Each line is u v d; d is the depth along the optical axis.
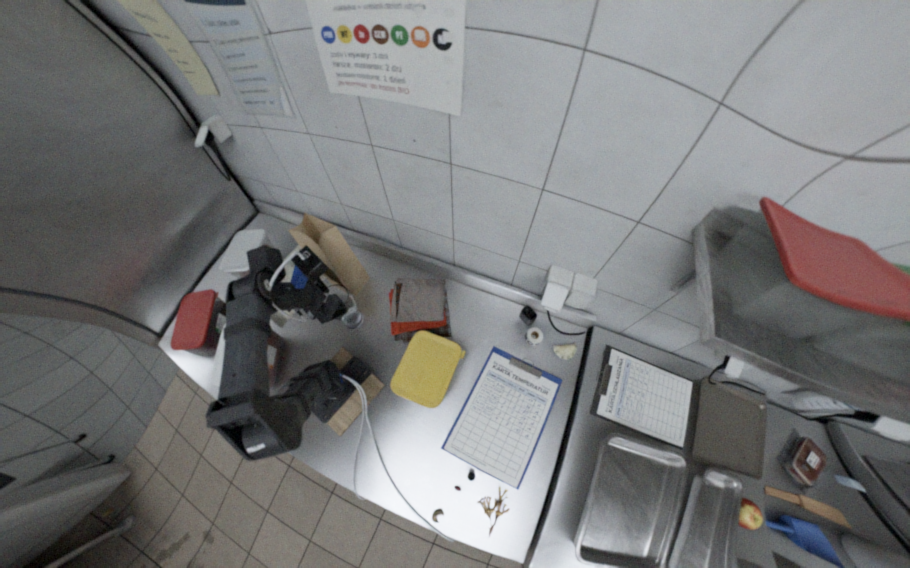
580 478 0.624
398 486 0.608
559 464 0.659
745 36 0.192
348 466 0.622
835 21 0.176
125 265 0.576
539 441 0.668
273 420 0.326
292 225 0.992
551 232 0.593
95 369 1.428
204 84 0.516
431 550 1.159
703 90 0.256
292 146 0.653
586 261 0.626
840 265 0.225
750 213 0.352
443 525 0.569
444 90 0.401
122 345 1.534
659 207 0.433
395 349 0.775
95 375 1.408
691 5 0.191
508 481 0.616
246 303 0.384
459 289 0.876
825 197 0.263
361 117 0.506
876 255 0.234
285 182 0.821
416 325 0.795
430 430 0.675
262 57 0.421
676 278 0.549
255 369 0.337
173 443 1.267
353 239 0.916
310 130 0.582
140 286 0.639
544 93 0.356
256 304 0.390
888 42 0.179
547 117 0.386
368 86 0.437
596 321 0.833
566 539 0.554
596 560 0.486
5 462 1.176
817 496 0.598
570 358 0.777
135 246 0.591
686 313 0.627
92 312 0.526
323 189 0.780
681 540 0.507
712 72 0.232
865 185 0.241
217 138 0.642
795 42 0.185
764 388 0.741
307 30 0.359
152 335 0.717
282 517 1.173
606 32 0.255
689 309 0.610
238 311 0.377
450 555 1.151
